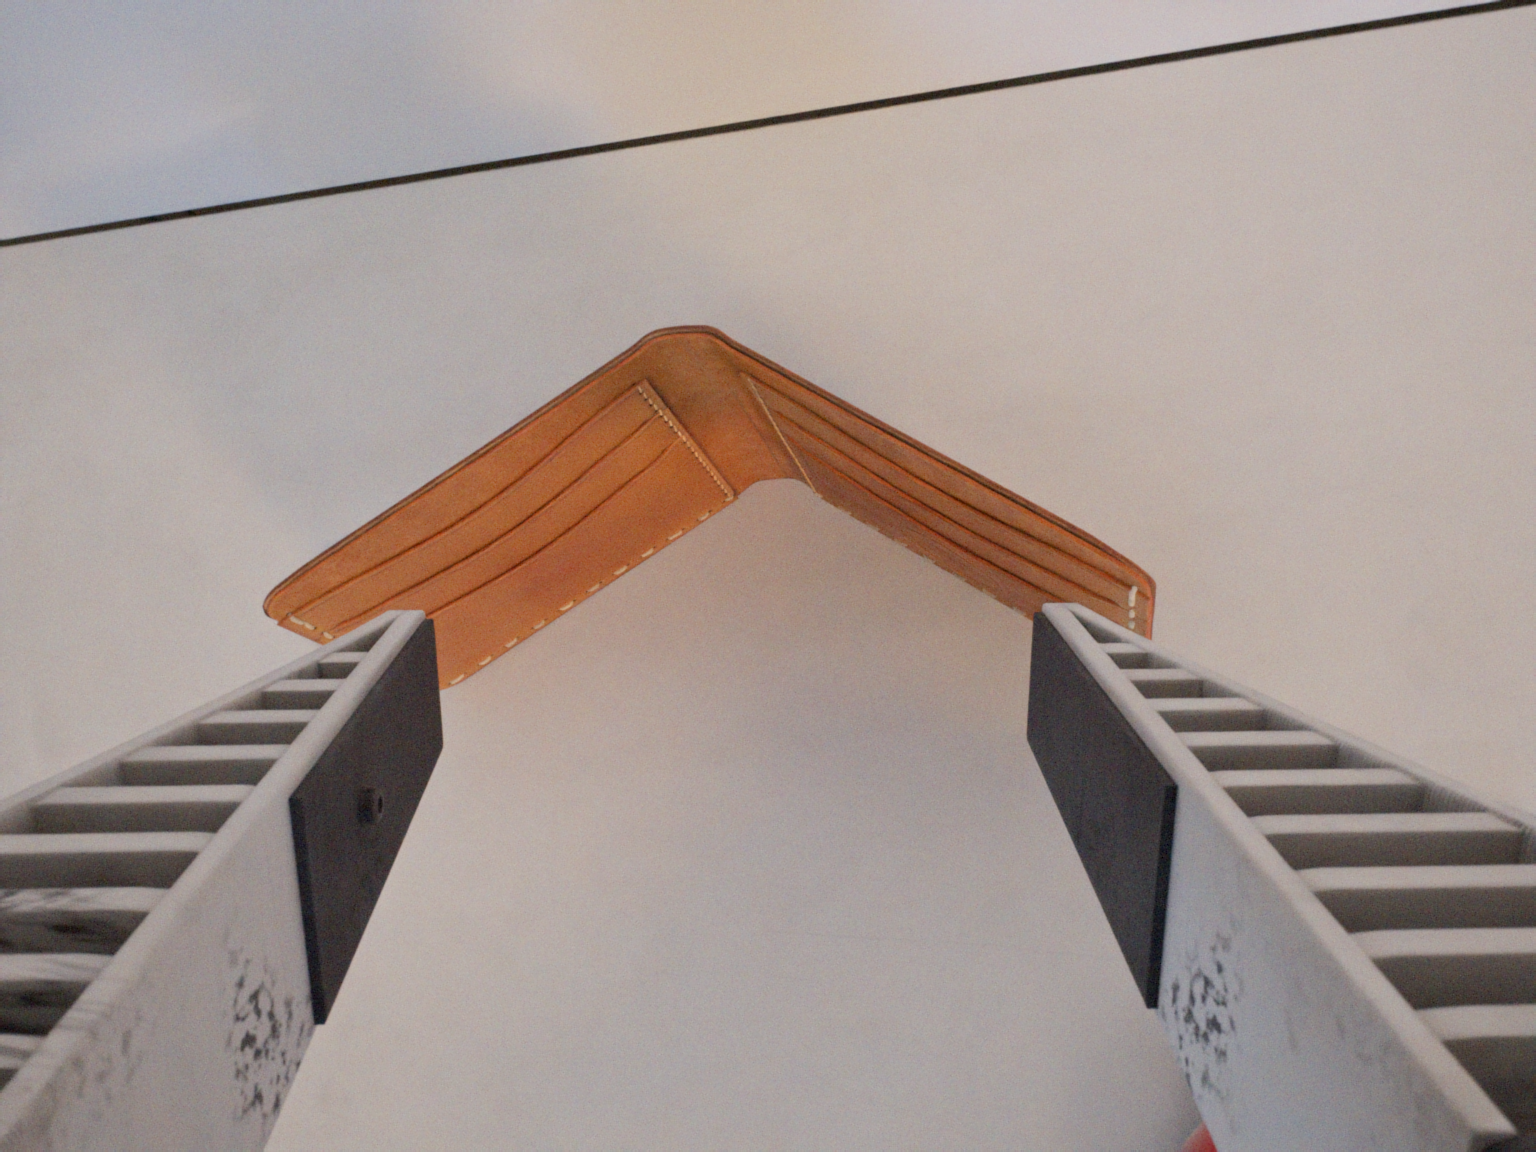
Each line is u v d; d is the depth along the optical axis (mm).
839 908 207
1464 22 225
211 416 262
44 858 93
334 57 233
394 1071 215
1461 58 223
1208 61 234
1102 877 123
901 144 244
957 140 241
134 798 102
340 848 113
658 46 232
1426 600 200
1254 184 225
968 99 243
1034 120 239
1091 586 170
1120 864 118
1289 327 217
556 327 249
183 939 84
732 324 241
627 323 246
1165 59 567
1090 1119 190
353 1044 218
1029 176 236
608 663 227
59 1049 70
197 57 233
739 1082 203
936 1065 197
